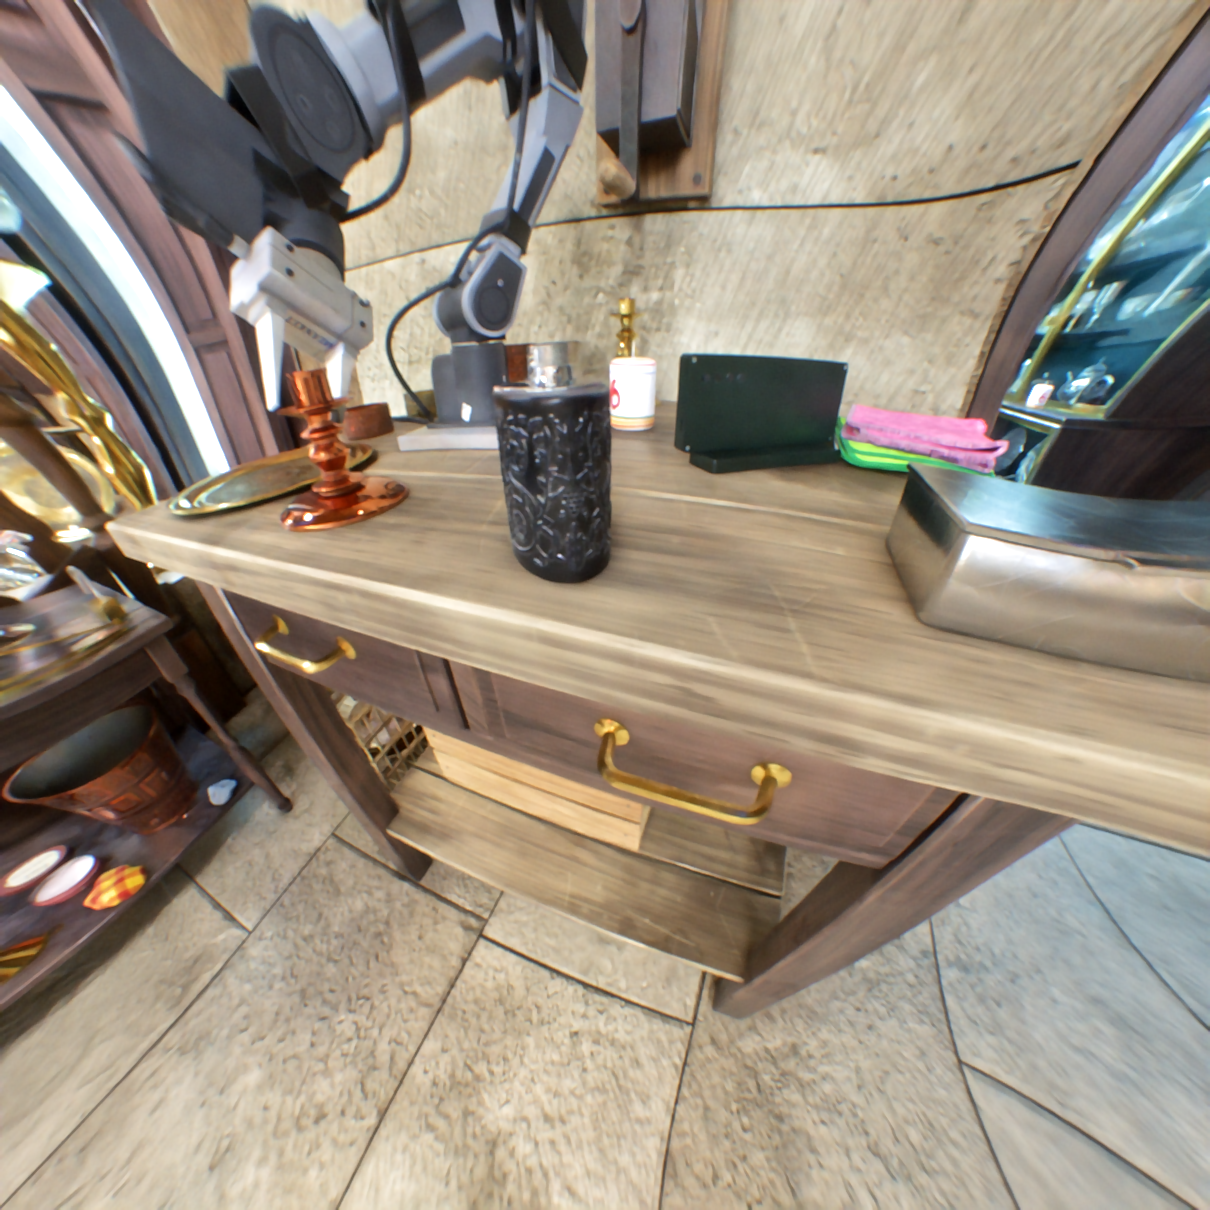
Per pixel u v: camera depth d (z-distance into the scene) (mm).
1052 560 126
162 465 1649
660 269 595
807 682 141
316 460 269
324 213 264
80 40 700
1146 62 361
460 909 815
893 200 442
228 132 218
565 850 692
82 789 608
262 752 1133
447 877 868
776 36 406
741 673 148
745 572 201
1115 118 372
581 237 604
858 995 641
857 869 298
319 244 258
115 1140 530
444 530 252
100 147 766
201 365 1017
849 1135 503
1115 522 137
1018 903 727
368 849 913
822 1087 544
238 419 1119
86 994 649
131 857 704
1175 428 995
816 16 392
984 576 140
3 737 480
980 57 375
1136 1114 531
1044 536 124
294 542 252
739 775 242
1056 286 466
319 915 782
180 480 1750
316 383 243
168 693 1054
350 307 283
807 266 520
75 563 798
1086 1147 507
